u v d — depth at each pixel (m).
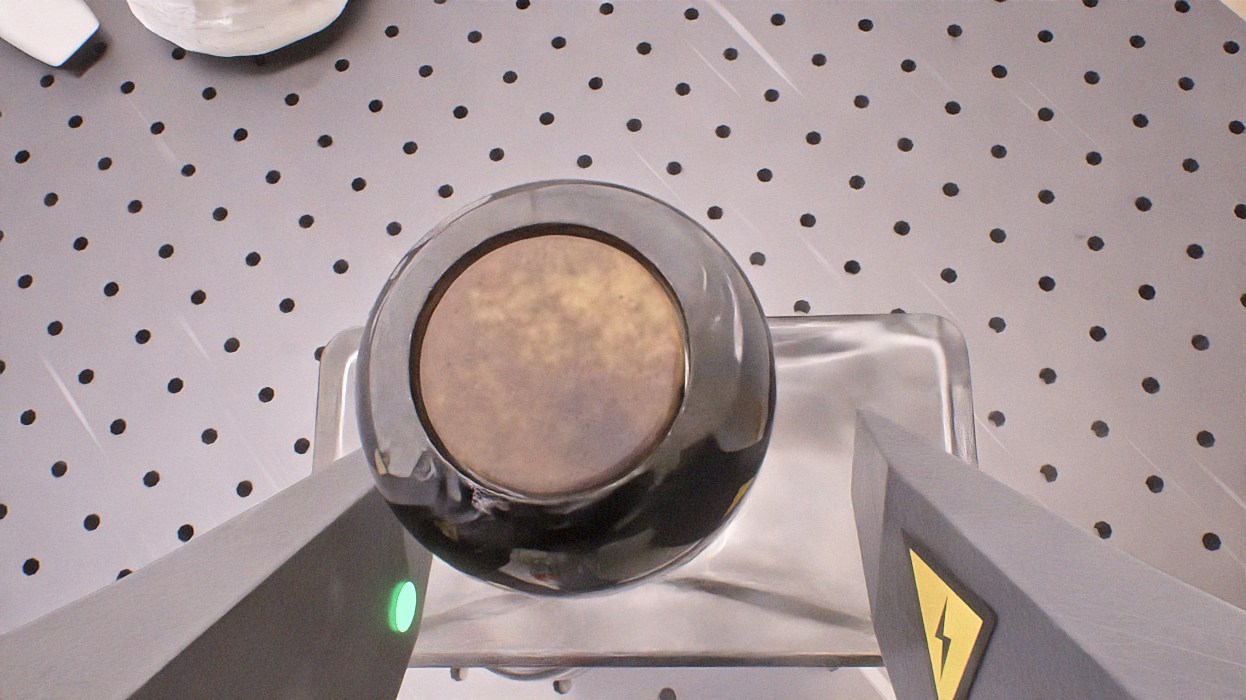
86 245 0.414
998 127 0.399
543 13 0.428
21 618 0.362
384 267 0.396
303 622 0.074
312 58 0.427
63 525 0.372
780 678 0.341
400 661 0.092
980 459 0.360
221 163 0.414
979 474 0.084
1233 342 0.368
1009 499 0.079
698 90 0.412
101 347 0.392
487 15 0.429
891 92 0.407
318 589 0.076
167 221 0.408
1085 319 0.373
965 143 0.398
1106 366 0.368
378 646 0.087
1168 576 0.066
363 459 0.091
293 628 0.073
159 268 0.401
